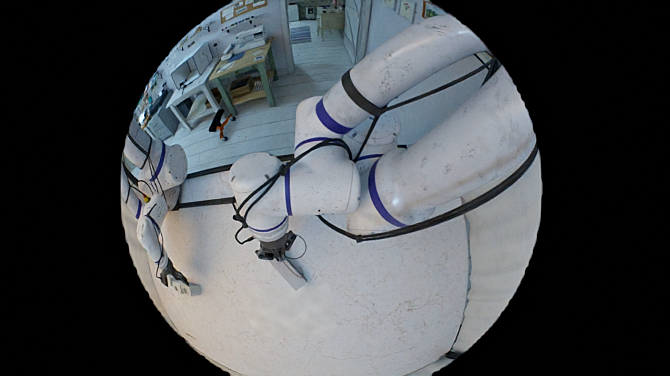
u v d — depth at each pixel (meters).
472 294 0.517
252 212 0.322
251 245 0.644
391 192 0.313
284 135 1.840
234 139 1.833
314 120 0.344
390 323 0.549
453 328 0.491
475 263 0.579
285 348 0.499
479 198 0.142
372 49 1.654
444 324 0.514
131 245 0.302
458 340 0.416
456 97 0.703
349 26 1.805
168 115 1.598
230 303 0.557
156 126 1.446
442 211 0.694
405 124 1.435
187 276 0.570
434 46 0.145
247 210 0.309
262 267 0.620
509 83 0.055
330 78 2.136
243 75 1.978
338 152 0.350
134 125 0.151
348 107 0.289
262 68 1.392
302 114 0.374
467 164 0.181
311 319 0.558
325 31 2.760
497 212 0.464
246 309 0.554
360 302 0.585
